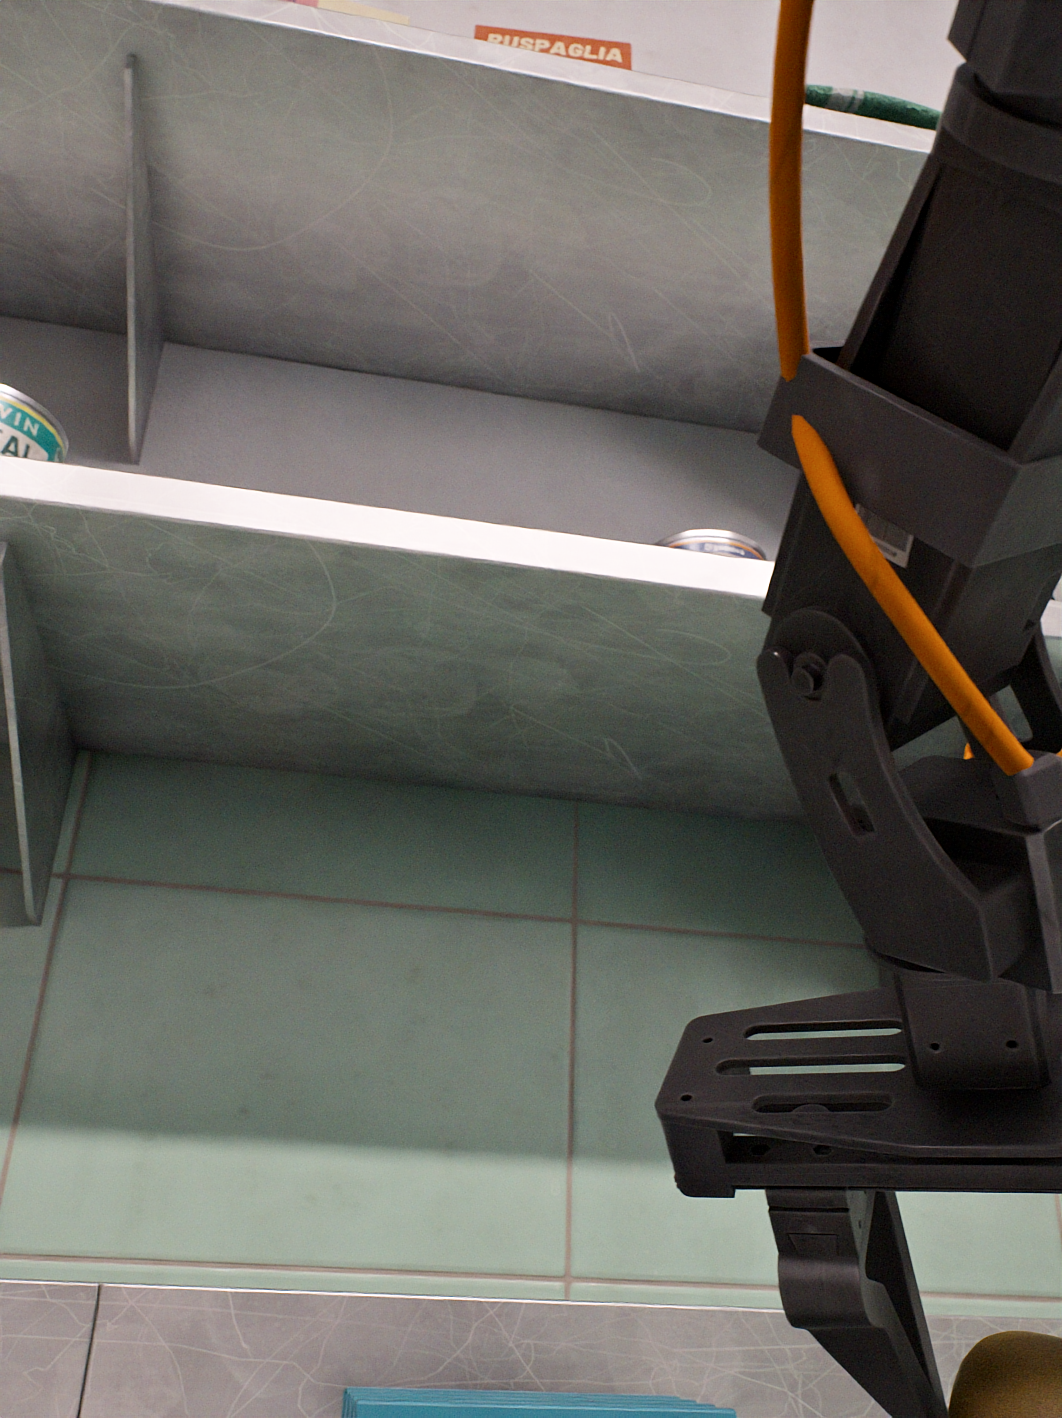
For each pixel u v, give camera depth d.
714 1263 0.692
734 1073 0.311
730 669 0.627
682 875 0.789
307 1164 0.673
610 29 1.135
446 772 0.759
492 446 0.906
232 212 0.781
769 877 0.800
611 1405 0.514
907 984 0.269
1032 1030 0.263
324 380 0.902
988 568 0.214
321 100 0.706
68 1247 0.635
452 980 0.732
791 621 0.245
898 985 0.271
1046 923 0.234
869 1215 0.302
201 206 0.777
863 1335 0.295
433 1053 0.712
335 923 0.733
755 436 0.958
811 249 0.792
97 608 0.593
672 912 0.777
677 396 0.922
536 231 0.786
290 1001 0.709
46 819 0.683
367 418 0.895
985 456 0.199
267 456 0.864
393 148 0.734
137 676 0.656
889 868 0.243
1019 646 0.247
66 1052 0.674
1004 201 0.191
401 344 0.882
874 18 1.220
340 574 0.558
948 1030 0.270
